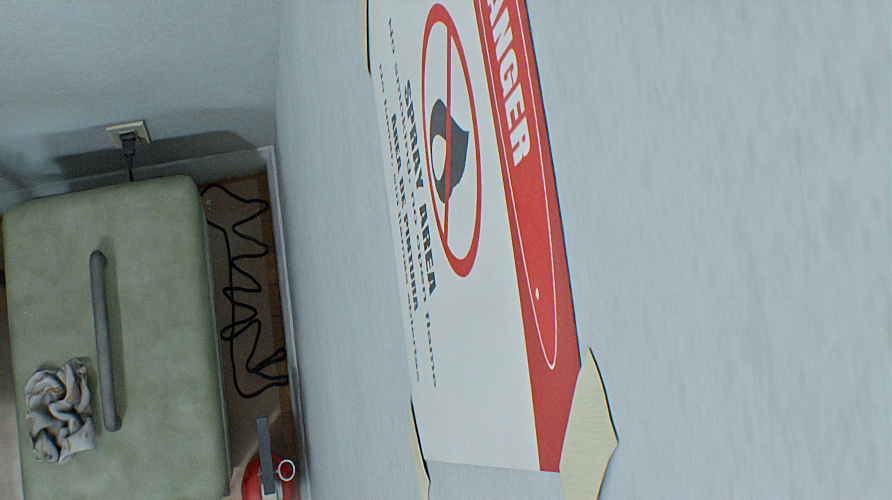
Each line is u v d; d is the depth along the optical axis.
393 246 0.532
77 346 1.488
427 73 0.387
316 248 1.076
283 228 1.814
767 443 0.144
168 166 1.870
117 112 1.531
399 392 0.562
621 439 0.214
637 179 0.192
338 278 0.861
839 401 0.122
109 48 1.273
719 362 0.161
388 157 0.512
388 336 0.585
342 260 0.811
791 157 0.130
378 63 0.512
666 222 0.180
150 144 1.733
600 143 0.211
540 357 0.273
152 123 1.618
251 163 1.910
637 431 0.204
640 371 0.200
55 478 1.461
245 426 1.936
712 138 0.156
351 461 0.907
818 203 0.124
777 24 0.130
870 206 0.111
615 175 0.204
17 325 1.493
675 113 0.170
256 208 1.994
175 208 1.517
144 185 1.529
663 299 0.184
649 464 0.198
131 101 1.493
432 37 0.370
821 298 0.125
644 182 0.189
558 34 0.231
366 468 0.781
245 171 1.963
